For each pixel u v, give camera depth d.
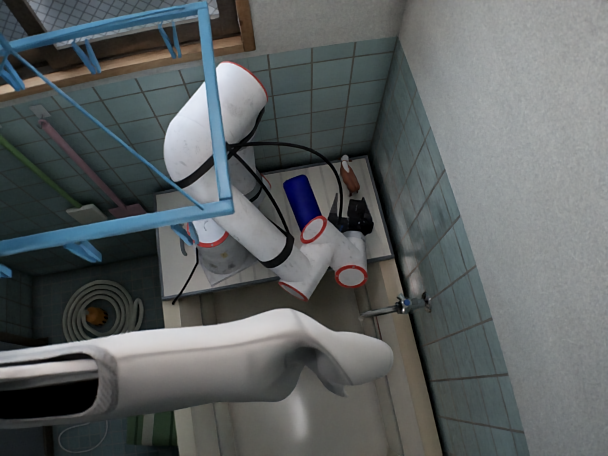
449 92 0.766
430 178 0.944
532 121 0.537
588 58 0.413
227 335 0.333
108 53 0.880
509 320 0.692
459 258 0.861
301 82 1.065
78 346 0.310
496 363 0.763
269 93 1.082
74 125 1.039
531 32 0.497
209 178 0.776
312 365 0.569
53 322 1.897
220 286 1.302
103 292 1.927
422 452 1.173
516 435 0.718
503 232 0.667
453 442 1.077
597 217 0.448
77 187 1.313
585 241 0.475
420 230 1.077
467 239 0.807
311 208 1.251
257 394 0.450
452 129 0.785
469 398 0.923
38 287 1.952
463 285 0.863
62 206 1.404
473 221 0.768
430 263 1.044
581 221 0.476
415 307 1.105
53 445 1.715
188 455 1.158
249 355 0.330
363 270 1.044
